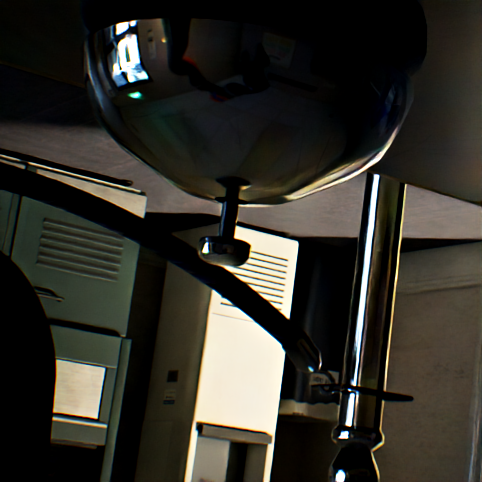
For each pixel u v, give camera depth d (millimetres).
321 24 324
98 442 4278
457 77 396
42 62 424
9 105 3865
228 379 4827
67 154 4328
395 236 1695
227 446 4936
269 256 5003
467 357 4827
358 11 322
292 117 318
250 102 315
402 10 333
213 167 328
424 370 4990
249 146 322
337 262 5237
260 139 321
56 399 4221
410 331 5107
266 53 313
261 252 4986
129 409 5029
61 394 4233
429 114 433
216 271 1550
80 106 3800
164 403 4899
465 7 345
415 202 4447
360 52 322
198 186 337
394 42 336
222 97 314
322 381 5105
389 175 509
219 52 312
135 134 331
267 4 318
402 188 1715
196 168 329
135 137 332
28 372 75
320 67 317
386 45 336
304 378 5065
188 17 313
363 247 1690
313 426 5428
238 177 329
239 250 335
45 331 77
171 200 4793
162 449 4833
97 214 1476
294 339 1600
